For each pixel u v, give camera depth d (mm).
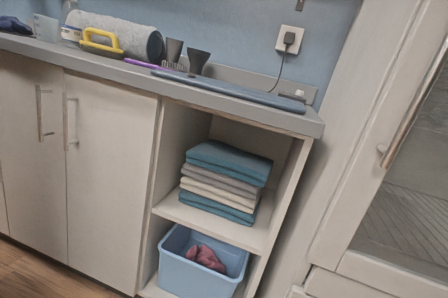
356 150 359
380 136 336
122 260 795
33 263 979
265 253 645
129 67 643
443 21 281
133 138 637
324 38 841
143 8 997
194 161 723
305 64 882
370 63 421
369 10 578
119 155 667
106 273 840
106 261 821
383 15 438
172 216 708
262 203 902
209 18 933
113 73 562
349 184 367
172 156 750
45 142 738
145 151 638
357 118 393
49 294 880
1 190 877
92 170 714
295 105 520
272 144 985
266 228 756
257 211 840
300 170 550
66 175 758
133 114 614
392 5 403
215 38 948
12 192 861
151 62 917
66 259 885
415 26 293
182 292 841
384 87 329
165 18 983
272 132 970
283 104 501
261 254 655
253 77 933
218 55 964
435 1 278
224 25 924
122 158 667
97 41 903
